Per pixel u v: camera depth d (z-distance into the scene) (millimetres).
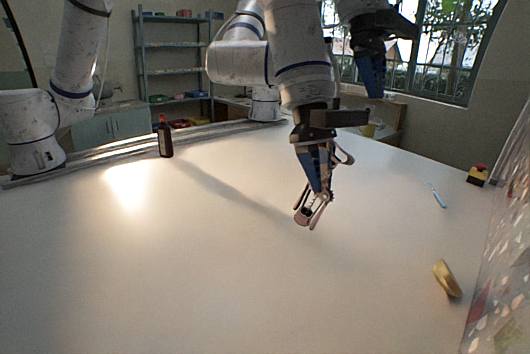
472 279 410
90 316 337
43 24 1669
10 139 667
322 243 531
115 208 625
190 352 306
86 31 625
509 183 551
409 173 888
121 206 635
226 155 991
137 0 2046
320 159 438
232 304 387
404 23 326
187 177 806
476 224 580
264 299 398
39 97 692
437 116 1587
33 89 672
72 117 826
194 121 2734
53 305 344
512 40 1140
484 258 439
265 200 690
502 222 436
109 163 900
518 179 473
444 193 746
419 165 971
